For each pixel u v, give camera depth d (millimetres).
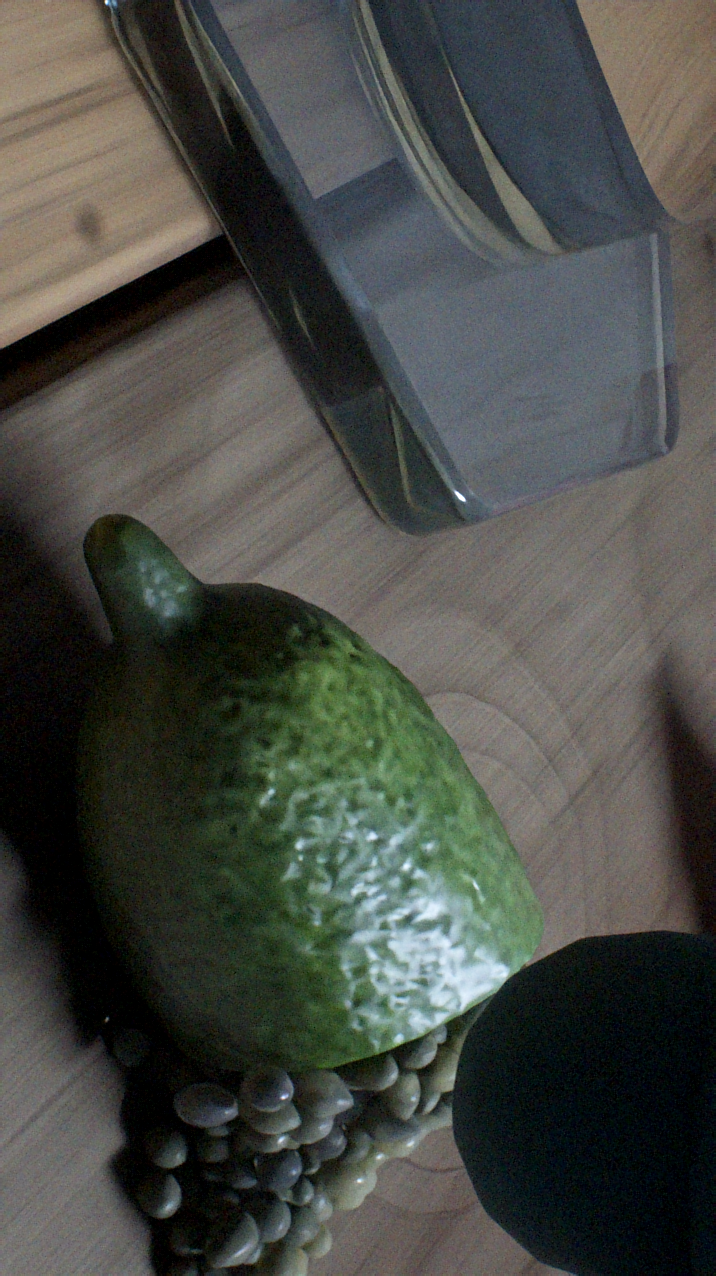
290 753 142
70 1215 145
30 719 153
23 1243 141
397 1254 175
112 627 144
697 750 239
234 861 142
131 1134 152
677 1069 103
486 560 210
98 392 167
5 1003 145
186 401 176
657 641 236
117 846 144
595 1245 105
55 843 152
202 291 182
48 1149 145
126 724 143
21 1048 145
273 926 143
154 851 143
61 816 153
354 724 144
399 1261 175
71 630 158
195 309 180
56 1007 149
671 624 240
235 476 179
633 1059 104
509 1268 188
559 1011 106
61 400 163
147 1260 151
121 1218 149
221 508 177
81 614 160
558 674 217
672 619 240
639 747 228
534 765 209
